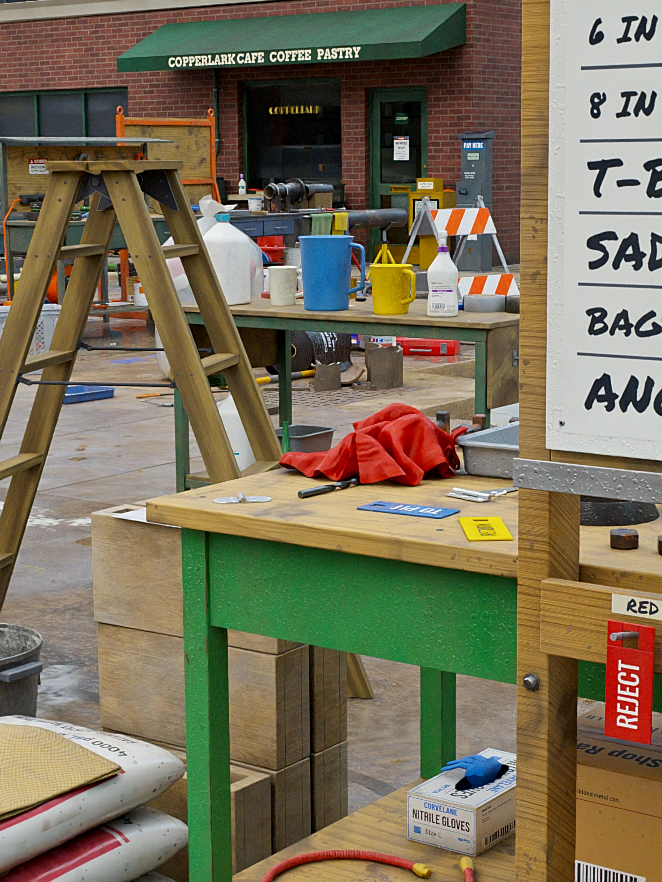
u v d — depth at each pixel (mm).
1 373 3951
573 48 1746
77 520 6393
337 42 20308
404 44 19666
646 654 1749
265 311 5635
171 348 3848
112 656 3031
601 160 1744
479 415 2729
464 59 20323
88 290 4217
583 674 1991
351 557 2166
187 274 4150
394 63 20902
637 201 1727
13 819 2399
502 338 5213
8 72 24766
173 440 8205
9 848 2378
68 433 8448
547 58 1778
